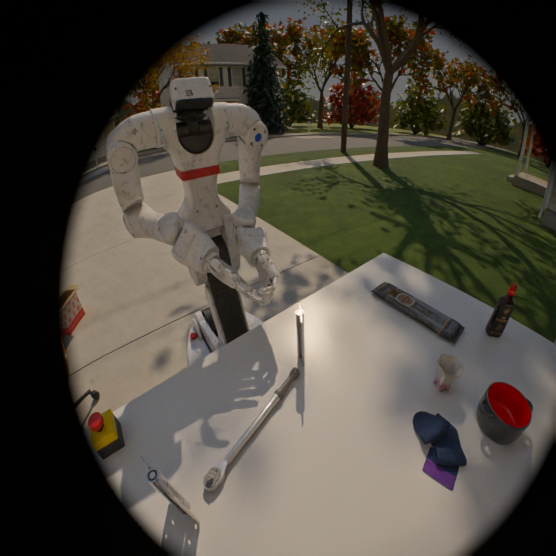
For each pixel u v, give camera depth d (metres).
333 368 0.656
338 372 0.646
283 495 0.426
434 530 0.377
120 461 0.433
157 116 0.582
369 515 0.403
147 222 0.705
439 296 0.928
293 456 0.482
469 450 0.486
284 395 0.590
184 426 0.515
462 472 0.452
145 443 0.474
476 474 0.446
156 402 0.553
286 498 0.422
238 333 1.077
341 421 0.543
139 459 0.446
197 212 0.798
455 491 0.425
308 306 0.860
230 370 0.641
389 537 0.374
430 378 0.636
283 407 0.566
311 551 0.359
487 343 0.736
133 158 0.594
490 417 0.483
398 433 0.522
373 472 0.460
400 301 0.862
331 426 0.534
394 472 0.460
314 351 0.700
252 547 0.358
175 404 0.554
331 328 0.776
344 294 0.922
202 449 0.480
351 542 0.370
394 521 0.394
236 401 0.572
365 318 0.818
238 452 0.482
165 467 0.443
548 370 0.642
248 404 0.568
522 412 0.501
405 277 1.028
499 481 0.428
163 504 0.390
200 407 0.554
